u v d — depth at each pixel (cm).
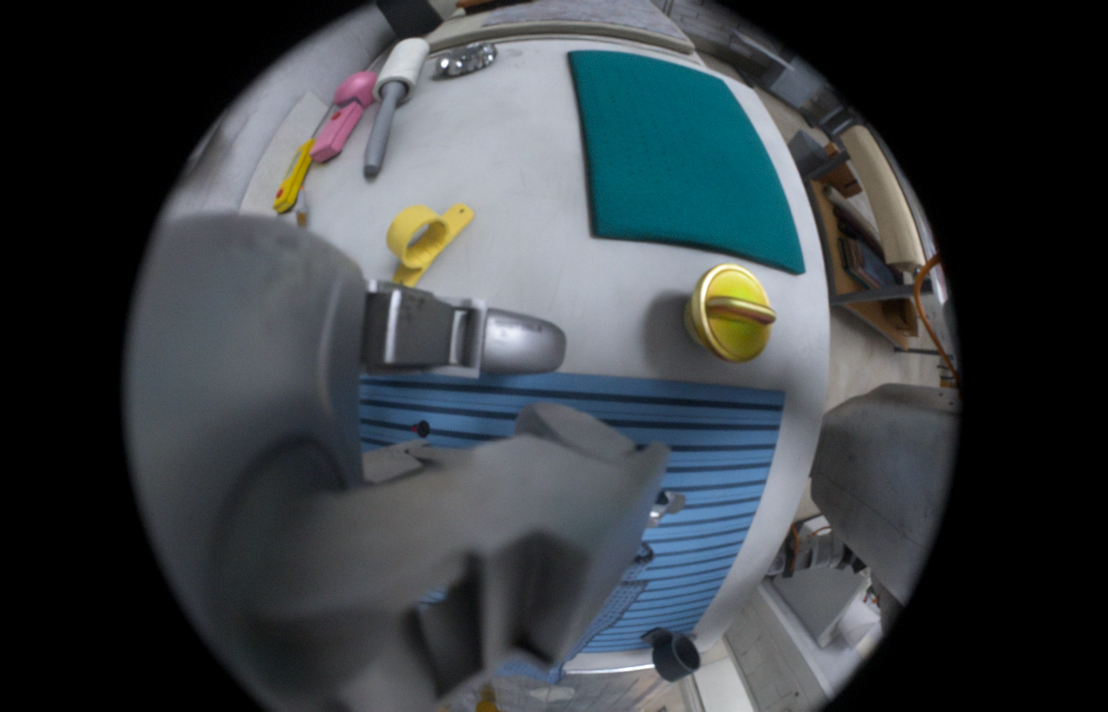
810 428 13.8
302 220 14.0
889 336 61.0
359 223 14.6
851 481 12.2
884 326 60.2
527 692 22.5
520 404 15.3
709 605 16.7
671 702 151.8
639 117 11.0
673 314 13.9
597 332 14.5
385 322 5.6
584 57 9.8
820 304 12.3
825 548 17.8
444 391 15.6
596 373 14.8
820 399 13.3
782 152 10.0
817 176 50.2
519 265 14.3
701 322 10.4
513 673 19.6
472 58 9.5
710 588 16.3
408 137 13.2
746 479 14.8
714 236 12.0
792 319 12.9
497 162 13.3
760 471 14.6
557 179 13.3
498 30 9.0
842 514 12.8
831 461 16.1
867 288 58.0
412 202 14.1
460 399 15.6
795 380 13.5
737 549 15.6
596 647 18.2
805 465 14.2
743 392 14.0
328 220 14.7
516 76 11.5
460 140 13.1
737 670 73.7
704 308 10.2
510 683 22.1
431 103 12.4
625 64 9.5
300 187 13.0
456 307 8.1
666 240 13.0
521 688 21.8
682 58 9.4
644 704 21.6
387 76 8.0
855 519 10.4
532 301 14.5
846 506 12.4
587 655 18.6
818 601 52.6
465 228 14.2
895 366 75.1
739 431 14.4
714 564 15.9
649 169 11.8
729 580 16.1
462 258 14.5
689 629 17.3
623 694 21.3
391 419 16.2
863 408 11.8
